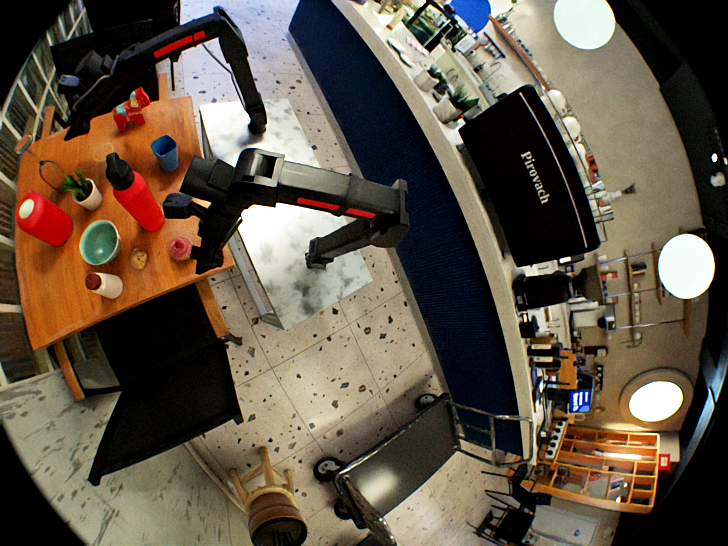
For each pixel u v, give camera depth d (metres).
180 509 0.405
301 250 0.702
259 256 0.627
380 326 1.652
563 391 1.171
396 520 1.311
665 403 1.085
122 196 0.284
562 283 0.867
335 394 1.356
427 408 1.391
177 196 0.292
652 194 1.196
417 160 1.287
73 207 0.317
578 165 0.648
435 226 1.372
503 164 0.885
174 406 0.437
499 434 1.419
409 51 1.186
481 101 1.997
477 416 1.585
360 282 0.794
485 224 1.062
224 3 1.395
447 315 1.542
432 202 1.322
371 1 1.235
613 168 1.512
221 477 0.851
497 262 1.076
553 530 2.047
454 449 1.435
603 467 1.392
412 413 1.645
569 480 2.538
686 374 0.892
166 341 0.638
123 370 0.515
